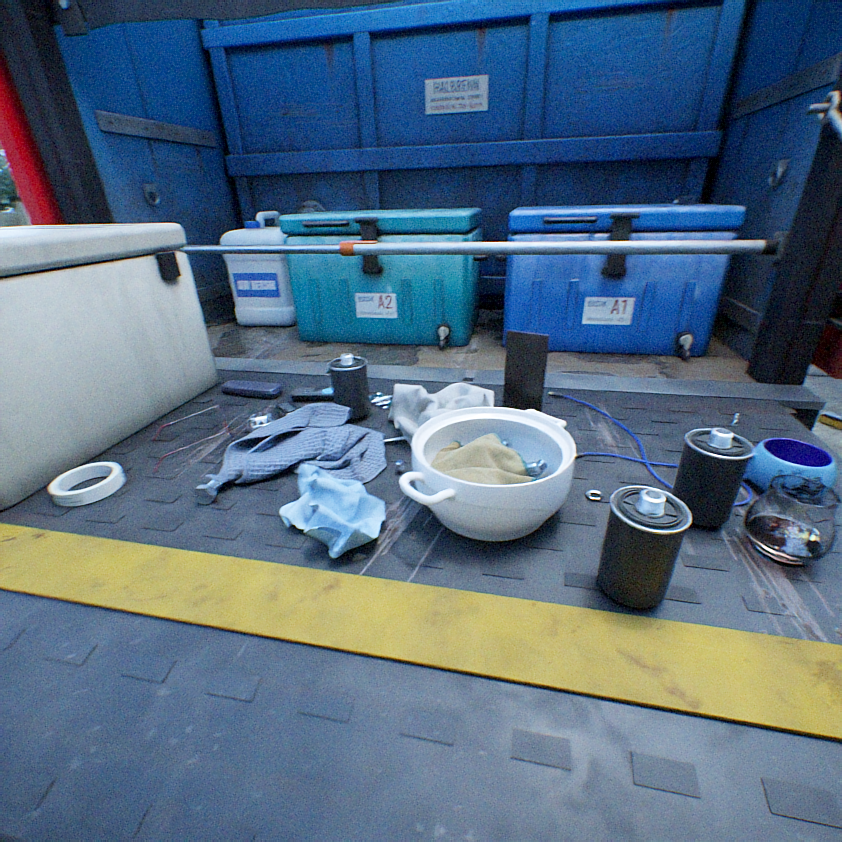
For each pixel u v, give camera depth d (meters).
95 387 0.832
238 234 1.554
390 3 1.485
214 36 1.614
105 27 1.289
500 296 1.839
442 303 1.350
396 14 1.479
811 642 0.459
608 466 0.774
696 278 1.177
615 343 1.294
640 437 0.862
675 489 0.636
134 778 0.397
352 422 0.951
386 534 0.631
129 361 0.900
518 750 0.389
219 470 0.793
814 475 0.639
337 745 0.403
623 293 1.230
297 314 1.462
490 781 0.376
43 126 1.164
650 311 1.235
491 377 1.165
